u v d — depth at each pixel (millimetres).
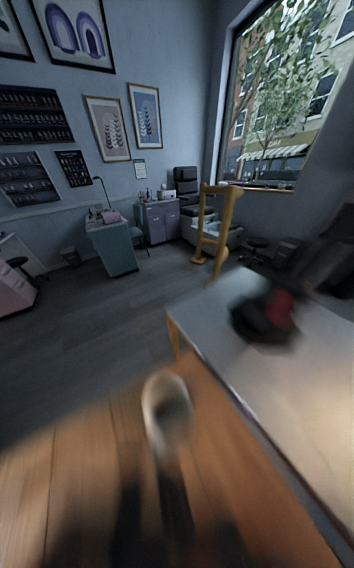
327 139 1153
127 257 1805
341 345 323
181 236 2865
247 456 210
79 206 1948
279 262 1784
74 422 255
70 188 1778
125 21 1185
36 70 1131
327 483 176
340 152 1123
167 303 1515
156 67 1465
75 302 1622
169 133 1934
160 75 1520
